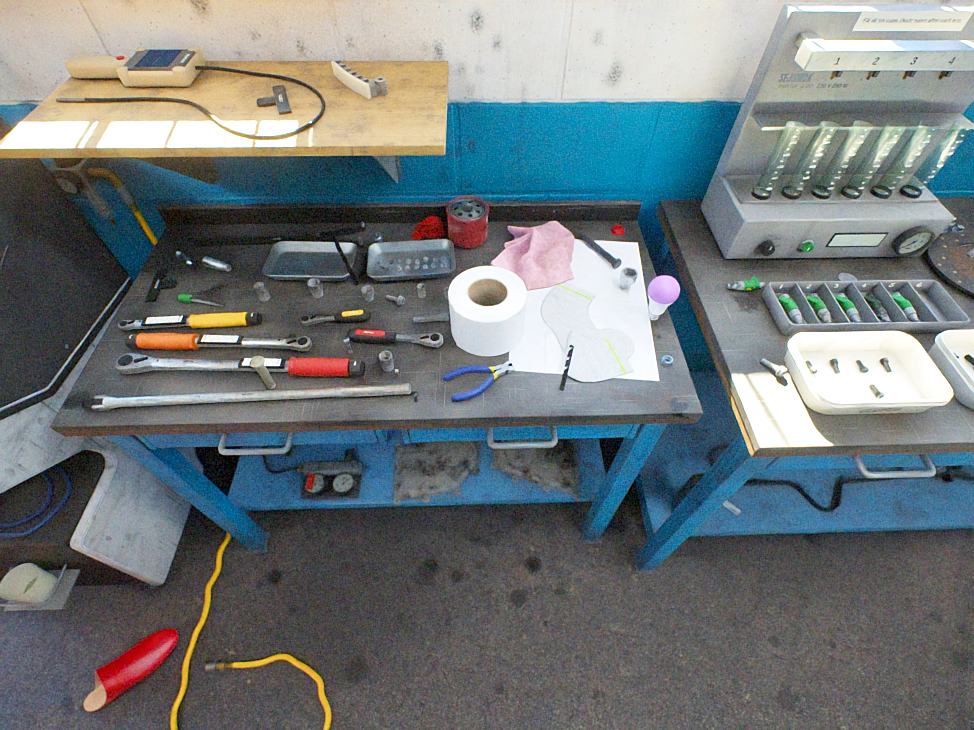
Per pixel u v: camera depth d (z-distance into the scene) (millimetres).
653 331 1038
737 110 1097
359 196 1243
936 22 869
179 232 1219
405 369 971
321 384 947
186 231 1221
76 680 1365
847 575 1556
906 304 992
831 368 916
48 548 1117
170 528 1426
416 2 916
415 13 930
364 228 1218
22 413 968
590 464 1516
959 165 1223
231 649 1415
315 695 1350
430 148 801
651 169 1206
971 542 1623
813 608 1497
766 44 991
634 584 1533
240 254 1172
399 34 957
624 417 921
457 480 1461
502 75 1023
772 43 906
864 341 926
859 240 1060
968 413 864
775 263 1098
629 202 1231
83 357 1121
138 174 1174
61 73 993
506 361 985
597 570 1557
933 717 1336
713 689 1369
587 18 945
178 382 946
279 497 1442
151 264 1147
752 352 942
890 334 915
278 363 935
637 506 1685
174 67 885
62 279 1054
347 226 1240
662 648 1428
